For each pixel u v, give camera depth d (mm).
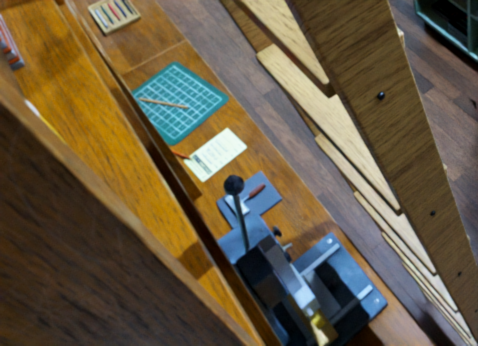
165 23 1842
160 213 424
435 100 2787
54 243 170
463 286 931
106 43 1784
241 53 3059
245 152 1476
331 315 1145
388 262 2218
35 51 552
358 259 1264
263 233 1186
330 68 391
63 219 168
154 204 429
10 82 155
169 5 3362
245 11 507
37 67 536
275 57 813
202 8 3333
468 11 2639
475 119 2697
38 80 524
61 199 164
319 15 355
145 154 462
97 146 469
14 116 141
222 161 1458
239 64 3001
